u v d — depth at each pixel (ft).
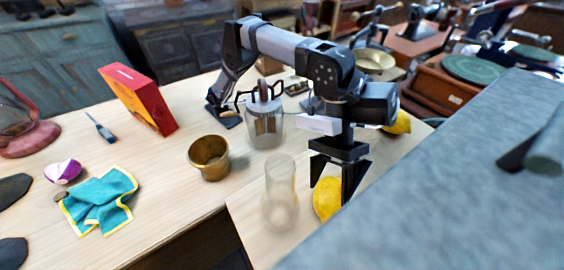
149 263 2.933
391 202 0.660
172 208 1.669
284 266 0.527
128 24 4.955
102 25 4.864
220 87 1.977
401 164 0.772
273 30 1.230
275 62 3.188
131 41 6.584
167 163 1.993
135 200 1.713
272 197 1.391
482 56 4.607
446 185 0.710
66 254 1.418
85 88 5.437
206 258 2.991
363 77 1.051
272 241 1.191
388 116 0.938
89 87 5.458
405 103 3.411
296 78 3.212
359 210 0.639
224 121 2.404
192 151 1.762
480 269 0.530
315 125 1.060
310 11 3.446
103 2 5.482
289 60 1.165
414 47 4.666
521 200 0.674
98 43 5.019
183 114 2.536
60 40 4.605
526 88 1.188
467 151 0.826
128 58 5.859
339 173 1.542
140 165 1.970
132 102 2.042
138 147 2.134
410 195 0.680
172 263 2.938
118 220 1.567
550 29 6.276
